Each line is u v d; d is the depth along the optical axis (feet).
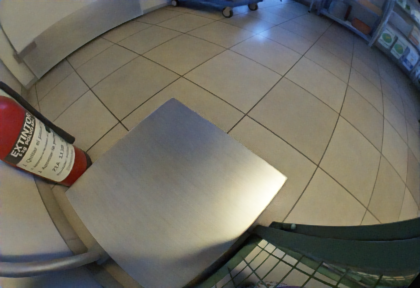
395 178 1.424
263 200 1.254
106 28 3.160
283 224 0.922
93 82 2.330
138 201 1.260
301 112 1.976
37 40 1.875
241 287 0.972
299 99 2.081
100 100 2.123
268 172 1.364
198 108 2.001
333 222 1.308
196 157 1.440
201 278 1.136
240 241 1.314
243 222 1.177
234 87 2.162
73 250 0.993
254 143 1.779
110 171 1.377
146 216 1.202
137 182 1.336
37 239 0.702
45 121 0.989
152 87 2.189
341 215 1.332
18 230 0.562
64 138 1.252
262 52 2.596
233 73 2.298
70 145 1.377
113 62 2.558
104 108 2.048
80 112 2.038
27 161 0.802
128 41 2.914
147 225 1.167
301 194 1.497
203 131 1.557
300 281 0.941
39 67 2.368
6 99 0.578
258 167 1.388
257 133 1.835
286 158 1.690
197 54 2.537
